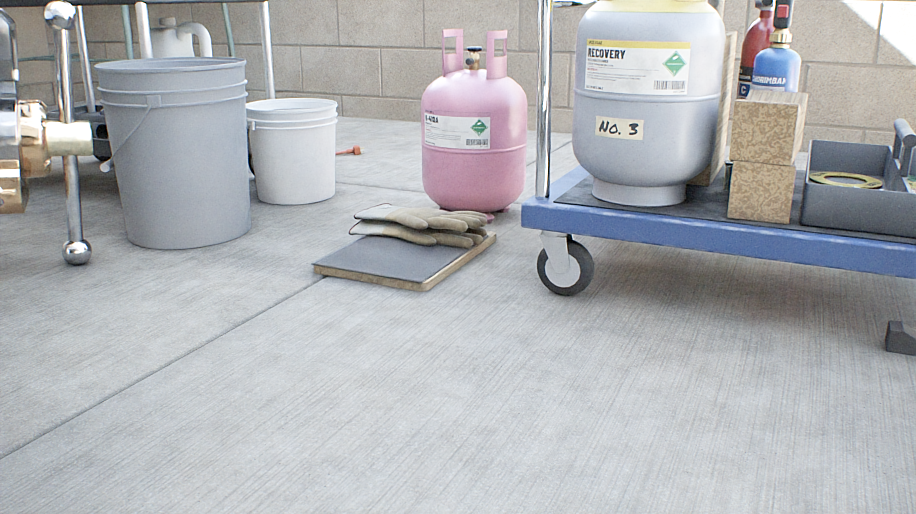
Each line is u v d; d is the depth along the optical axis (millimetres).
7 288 1326
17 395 963
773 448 851
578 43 1182
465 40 2929
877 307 1241
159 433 882
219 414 924
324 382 1003
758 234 1095
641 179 1164
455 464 826
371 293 1306
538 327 1171
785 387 986
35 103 1317
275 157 1820
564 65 2792
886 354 1075
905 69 2329
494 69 1621
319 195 1886
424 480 798
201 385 994
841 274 1392
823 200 1080
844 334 1141
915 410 926
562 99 2833
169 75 1411
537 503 761
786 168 1085
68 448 850
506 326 1175
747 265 1440
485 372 1030
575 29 2737
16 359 1061
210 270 1416
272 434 882
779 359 1063
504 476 805
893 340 1075
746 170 1108
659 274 1394
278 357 1073
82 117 1971
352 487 787
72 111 1359
